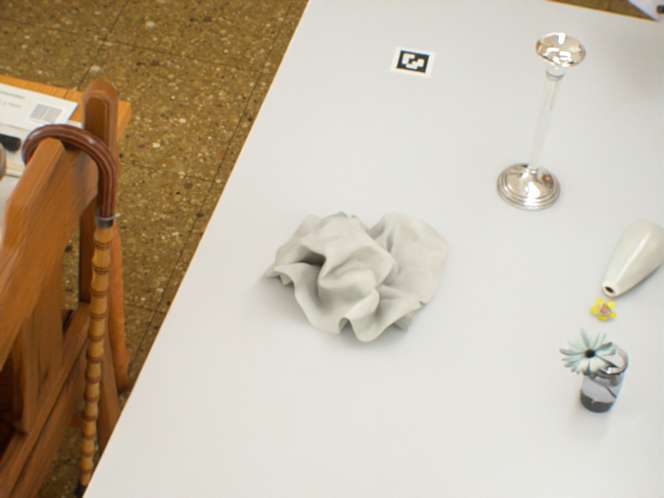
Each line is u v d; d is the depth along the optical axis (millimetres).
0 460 1998
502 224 1883
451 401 1671
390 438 1629
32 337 1807
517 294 1797
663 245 1800
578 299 1797
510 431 1646
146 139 3144
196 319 1736
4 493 1897
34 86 2185
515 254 1846
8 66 3287
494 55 2134
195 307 1749
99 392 2139
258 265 1805
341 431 1631
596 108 2061
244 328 1731
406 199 1906
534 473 1607
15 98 2159
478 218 1889
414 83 2077
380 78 2080
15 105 2148
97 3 3473
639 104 2073
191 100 3245
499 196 1921
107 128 1841
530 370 1712
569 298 1798
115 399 2326
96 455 2551
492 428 1648
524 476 1603
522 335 1750
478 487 1589
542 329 1759
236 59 3357
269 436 1620
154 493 1558
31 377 1865
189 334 1719
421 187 1924
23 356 1803
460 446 1627
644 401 1689
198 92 3266
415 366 1705
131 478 1570
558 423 1658
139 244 2920
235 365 1690
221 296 1765
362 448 1616
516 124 2027
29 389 1873
